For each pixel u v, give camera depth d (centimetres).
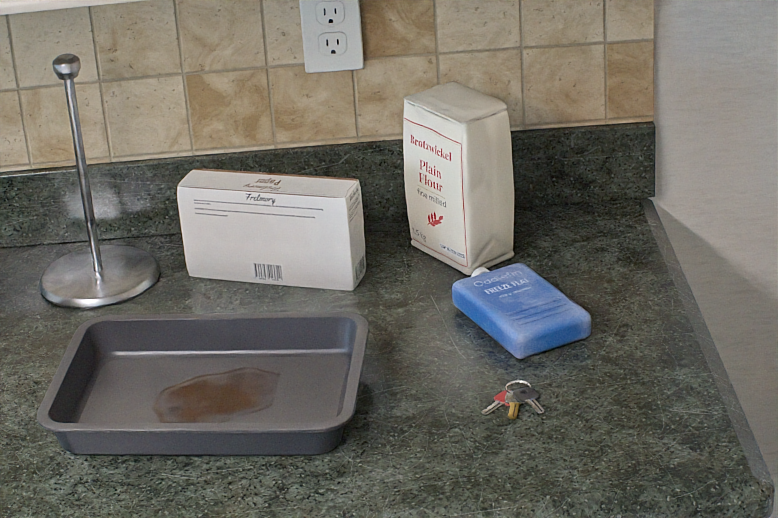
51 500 153.2
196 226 188.9
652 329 175.1
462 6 192.3
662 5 194.5
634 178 202.7
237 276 190.5
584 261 190.0
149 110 196.5
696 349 170.8
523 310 173.9
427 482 152.6
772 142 203.6
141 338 175.5
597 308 180.0
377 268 191.7
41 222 201.5
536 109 198.9
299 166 199.7
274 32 192.7
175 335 175.1
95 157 199.0
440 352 173.7
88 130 197.3
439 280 188.1
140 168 198.8
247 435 156.1
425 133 185.8
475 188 183.5
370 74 195.8
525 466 153.9
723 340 216.9
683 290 183.5
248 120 197.8
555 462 154.1
